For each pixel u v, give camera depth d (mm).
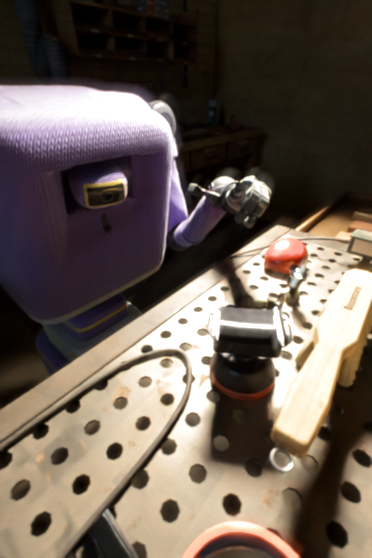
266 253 589
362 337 400
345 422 326
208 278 573
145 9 1843
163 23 1952
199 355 409
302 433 239
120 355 414
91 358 405
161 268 2276
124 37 1750
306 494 269
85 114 521
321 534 245
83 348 855
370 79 2075
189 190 590
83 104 564
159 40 1888
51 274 587
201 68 2631
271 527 249
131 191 683
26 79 1667
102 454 299
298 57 2295
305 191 2712
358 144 2289
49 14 1563
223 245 2601
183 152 1904
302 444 233
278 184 2850
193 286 550
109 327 930
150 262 819
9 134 431
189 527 249
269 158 2796
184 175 2978
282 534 245
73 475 283
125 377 379
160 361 401
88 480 342
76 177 547
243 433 317
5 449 304
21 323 1752
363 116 2192
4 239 520
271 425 324
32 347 1589
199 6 2375
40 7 1584
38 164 460
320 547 238
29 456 298
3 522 253
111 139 538
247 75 2598
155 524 251
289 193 2818
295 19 2203
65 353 910
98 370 390
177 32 2172
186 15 2075
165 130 630
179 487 274
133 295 1982
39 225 513
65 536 245
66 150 484
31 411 339
